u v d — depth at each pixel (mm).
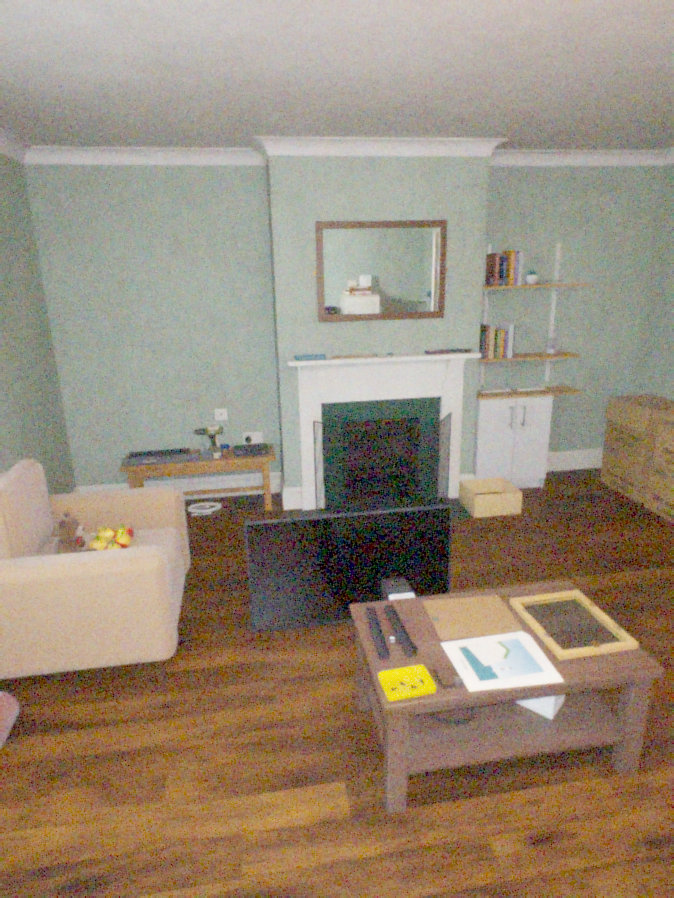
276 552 2622
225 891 1625
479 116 3056
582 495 4308
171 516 2914
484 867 1674
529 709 2067
